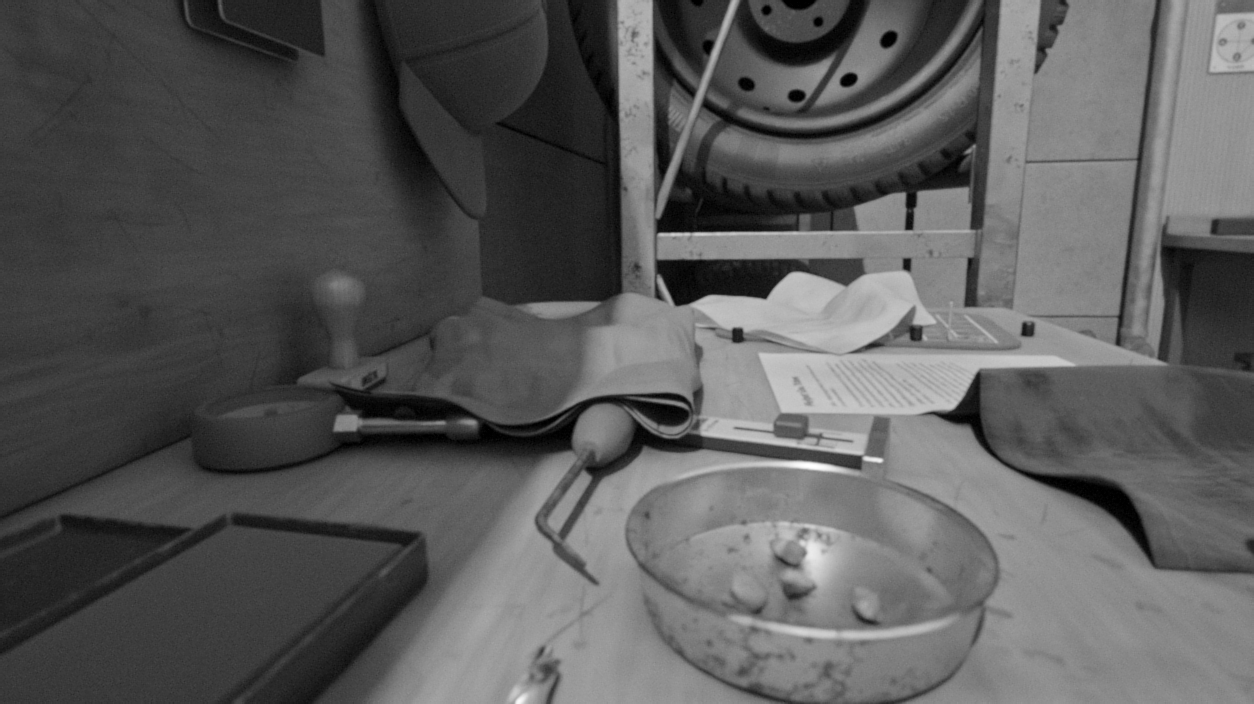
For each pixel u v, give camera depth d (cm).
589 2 81.5
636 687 15.8
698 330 61.9
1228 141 225.2
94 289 28.9
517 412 34.2
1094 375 31.3
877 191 81.4
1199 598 19.0
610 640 17.6
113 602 17.1
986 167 73.3
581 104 172.7
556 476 28.4
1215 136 225.6
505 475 28.6
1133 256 230.3
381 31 53.3
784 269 172.1
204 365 35.1
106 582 17.9
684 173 84.0
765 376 44.7
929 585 19.1
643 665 16.6
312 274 44.5
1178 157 228.0
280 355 41.3
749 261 175.0
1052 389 31.0
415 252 59.7
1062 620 18.1
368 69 51.4
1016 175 72.9
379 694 15.7
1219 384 31.2
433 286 63.6
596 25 81.7
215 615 16.5
